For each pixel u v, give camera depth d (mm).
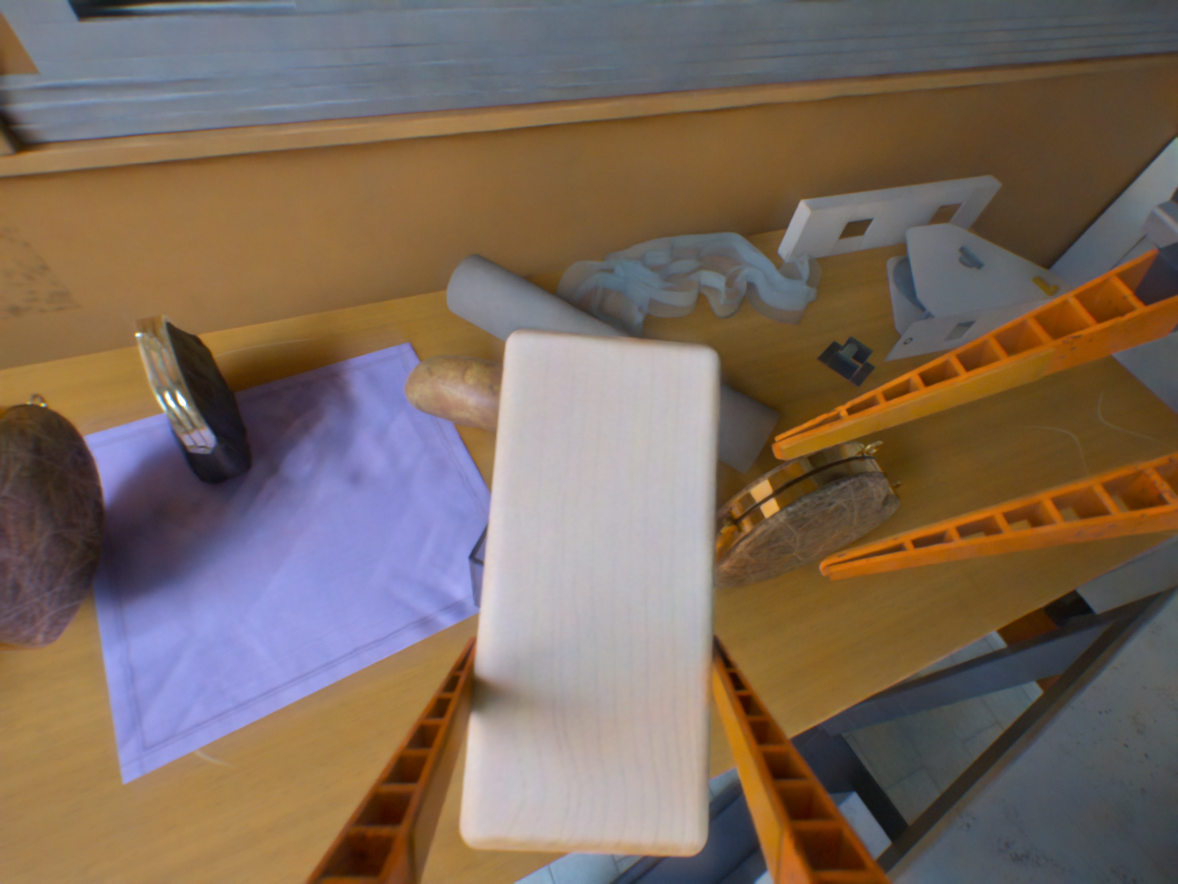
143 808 278
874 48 499
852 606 384
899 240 613
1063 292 539
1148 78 695
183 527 353
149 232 391
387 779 134
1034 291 534
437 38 363
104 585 330
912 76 535
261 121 361
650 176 519
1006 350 185
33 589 271
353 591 346
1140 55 646
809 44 468
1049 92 643
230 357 427
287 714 308
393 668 327
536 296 430
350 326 458
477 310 439
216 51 325
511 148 445
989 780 327
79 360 409
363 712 313
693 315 516
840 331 530
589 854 925
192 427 320
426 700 320
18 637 263
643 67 428
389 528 370
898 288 564
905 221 590
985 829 310
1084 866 306
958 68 561
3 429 268
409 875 119
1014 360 170
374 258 475
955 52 538
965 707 1133
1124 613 434
